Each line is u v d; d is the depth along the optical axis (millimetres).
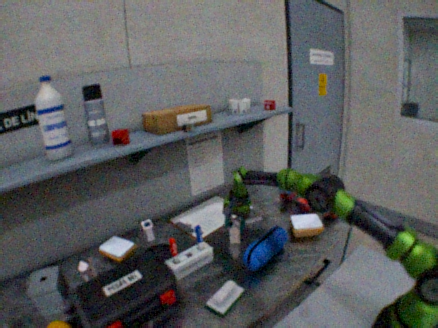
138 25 855
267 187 1326
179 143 1087
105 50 803
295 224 942
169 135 805
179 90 1022
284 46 1441
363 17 1872
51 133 614
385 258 676
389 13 1669
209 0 1024
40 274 629
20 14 572
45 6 618
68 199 817
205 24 1047
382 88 1974
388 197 2200
